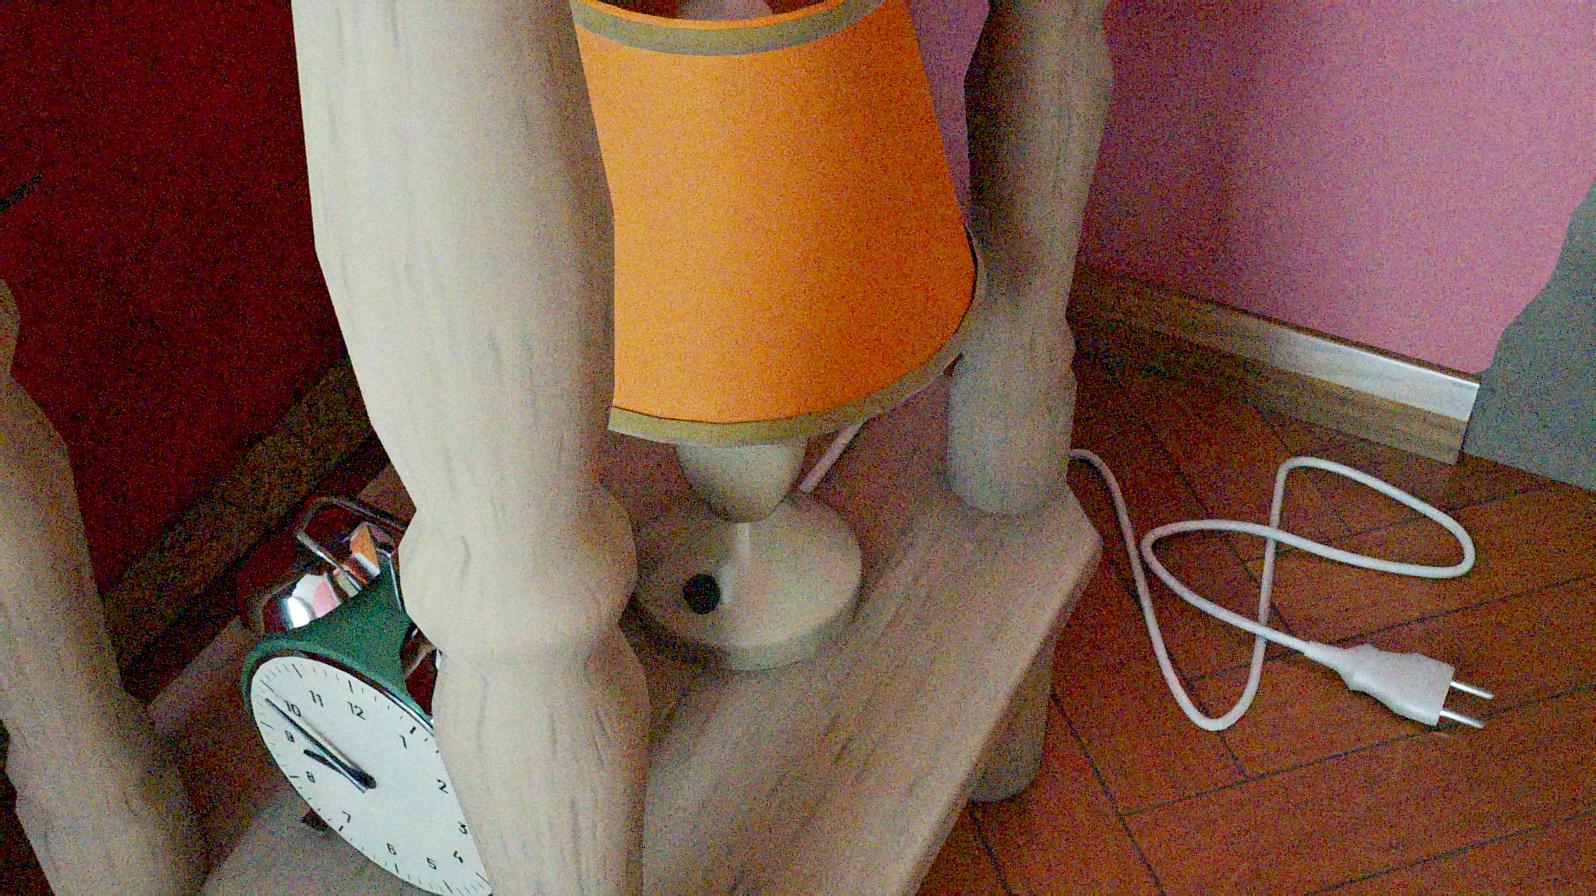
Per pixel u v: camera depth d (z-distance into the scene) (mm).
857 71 500
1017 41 582
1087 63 586
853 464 726
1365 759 833
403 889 585
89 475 728
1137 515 948
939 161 546
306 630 517
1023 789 817
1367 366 965
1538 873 788
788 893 582
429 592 370
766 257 509
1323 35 875
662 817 604
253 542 888
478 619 367
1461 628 889
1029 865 793
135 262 665
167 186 665
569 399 337
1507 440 963
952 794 610
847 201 512
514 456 339
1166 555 927
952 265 557
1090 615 898
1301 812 812
